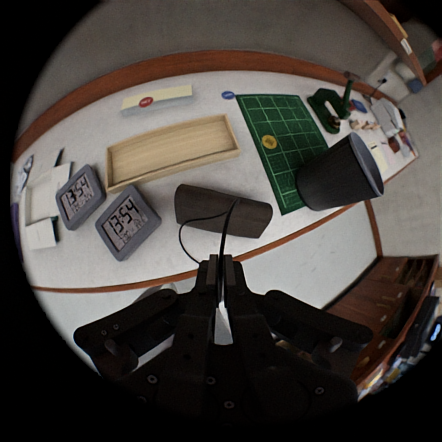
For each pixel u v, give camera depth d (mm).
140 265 222
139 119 295
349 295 1106
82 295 563
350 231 1464
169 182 282
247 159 341
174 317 51
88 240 193
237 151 307
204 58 336
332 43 357
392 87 654
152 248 240
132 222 224
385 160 540
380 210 1432
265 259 1158
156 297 51
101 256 196
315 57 433
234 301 60
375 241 1533
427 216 838
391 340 344
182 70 348
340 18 234
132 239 211
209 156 288
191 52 302
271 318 60
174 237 258
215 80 388
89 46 107
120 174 249
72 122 225
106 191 213
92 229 204
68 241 167
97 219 214
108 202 232
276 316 60
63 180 177
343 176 216
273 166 351
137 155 270
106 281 184
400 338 300
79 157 223
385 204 1354
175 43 259
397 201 1193
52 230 136
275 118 396
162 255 242
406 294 636
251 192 323
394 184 1202
